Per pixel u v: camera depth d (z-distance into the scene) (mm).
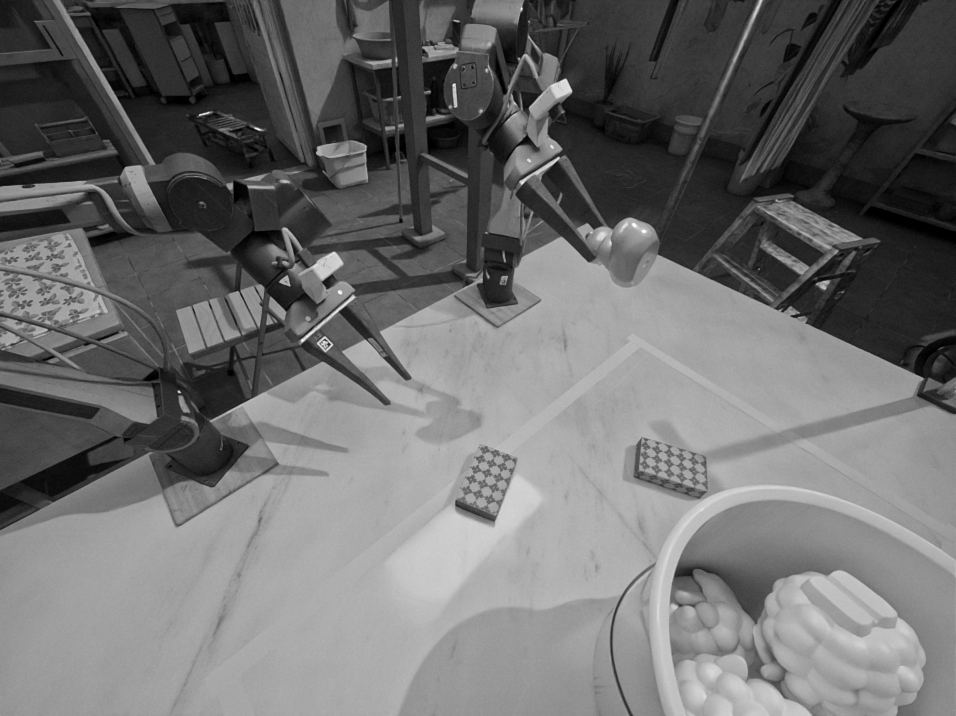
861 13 1564
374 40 2948
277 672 434
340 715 412
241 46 5268
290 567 506
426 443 635
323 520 548
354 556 517
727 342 816
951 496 596
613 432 658
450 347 785
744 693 295
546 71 612
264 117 4528
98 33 4415
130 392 459
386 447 628
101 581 490
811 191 3289
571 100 4886
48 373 396
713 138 3955
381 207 3108
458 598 487
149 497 564
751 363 776
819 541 337
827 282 1631
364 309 489
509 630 466
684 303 901
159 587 487
